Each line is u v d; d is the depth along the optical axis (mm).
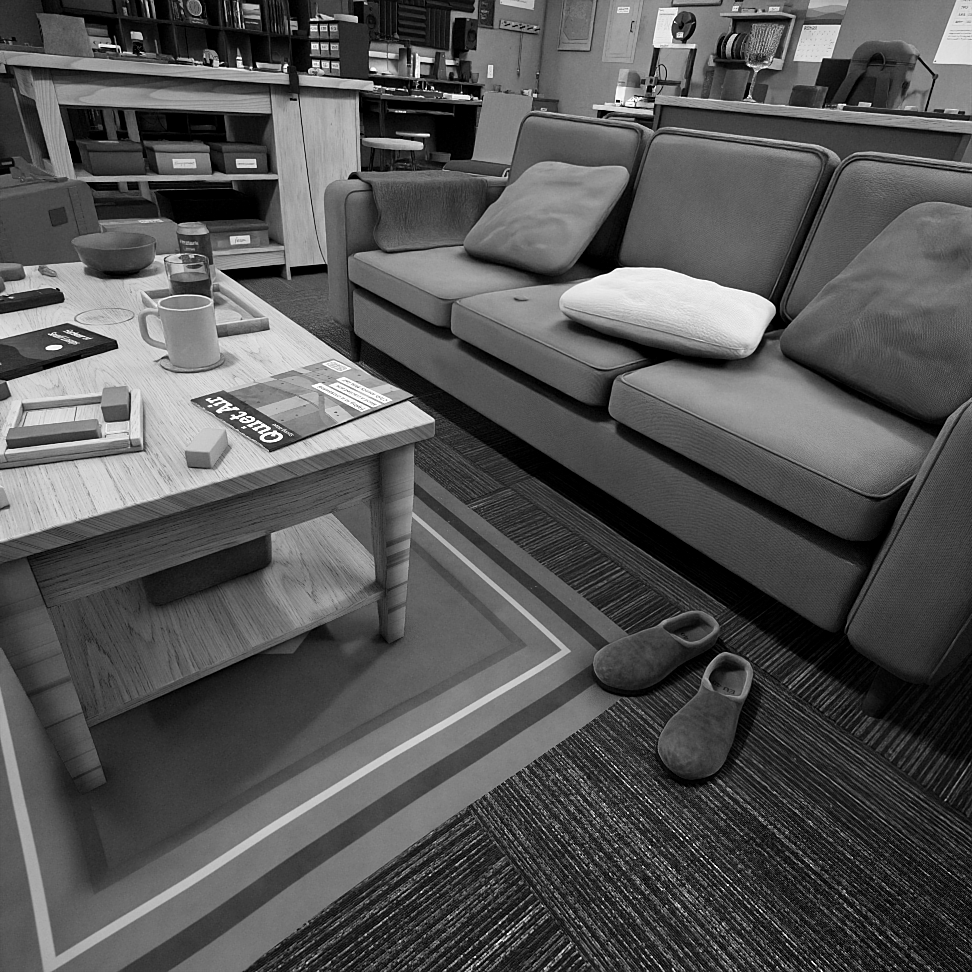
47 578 726
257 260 2981
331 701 1052
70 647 944
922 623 932
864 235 1386
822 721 1096
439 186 2073
